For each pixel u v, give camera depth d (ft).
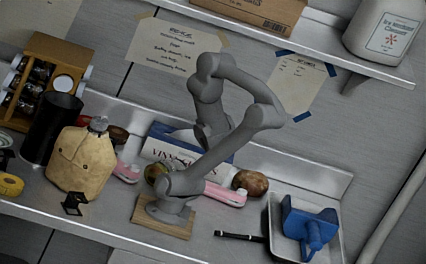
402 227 11.855
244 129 9.201
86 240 12.034
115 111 11.262
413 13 10.092
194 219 10.246
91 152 9.677
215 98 9.685
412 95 11.188
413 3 10.091
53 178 9.925
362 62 10.191
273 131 11.405
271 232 10.337
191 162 10.971
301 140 11.440
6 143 10.240
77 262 12.159
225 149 9.416
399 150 11.459
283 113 9.145
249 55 11.049
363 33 10.187
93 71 11.170
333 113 11.298
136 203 10.057
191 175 9.704
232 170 11.413
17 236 12.036
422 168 11.254
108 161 9.693
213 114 9.821
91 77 11.200
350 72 11.098
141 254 9.620
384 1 10.052
